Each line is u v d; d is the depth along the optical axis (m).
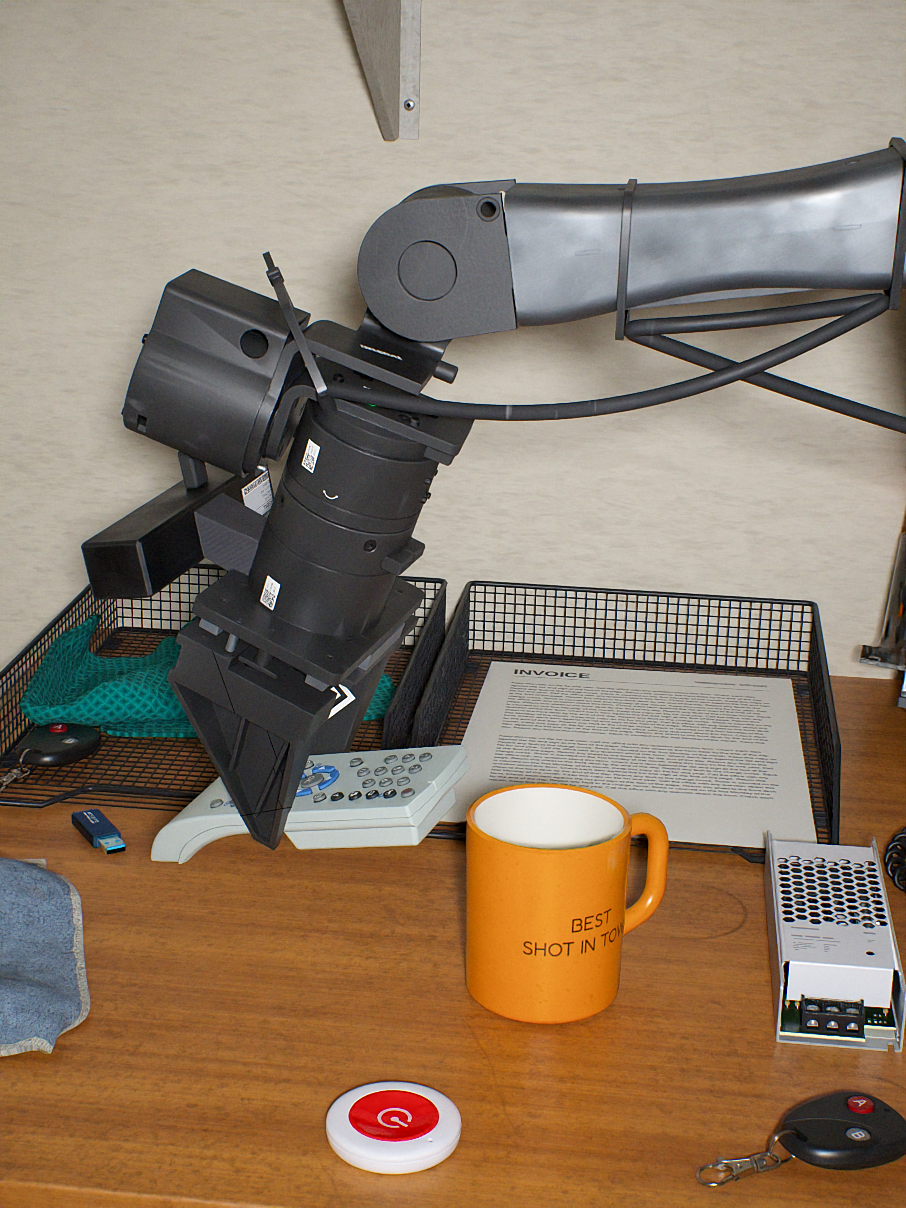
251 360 0.806
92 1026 0.946
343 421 0.803
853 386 1.375
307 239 1.393
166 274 1.414
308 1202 0.817
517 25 1.329
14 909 1.026
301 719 0.830
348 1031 0.947
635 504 1.422
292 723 0.833
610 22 1.321
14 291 1.433
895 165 0.743
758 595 1.431
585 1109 0.888
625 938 1.043
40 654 1.444
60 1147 0.851
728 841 1.143
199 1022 0.952
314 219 1.388
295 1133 0.864
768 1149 0.861
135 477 1.465
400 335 0.847
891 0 1.294
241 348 0.806
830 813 1.170
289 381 0.848
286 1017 0.958
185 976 0.994
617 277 0.767
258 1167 0.840
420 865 1.122
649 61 1.325
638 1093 0.901
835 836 1.129
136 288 1.420
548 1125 0.875
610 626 1.453
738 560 1.425
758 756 1.263
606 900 0.942
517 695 1.358
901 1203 0.826
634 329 0.773
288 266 1.401
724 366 0.787
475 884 0.952
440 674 1.287
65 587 1.500
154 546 0.830
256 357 0.807
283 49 1.354
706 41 1.317
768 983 1.001
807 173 0.768
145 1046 0.930
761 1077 0.916
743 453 1.400
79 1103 0.883
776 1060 0.931
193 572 1.483
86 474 1.470
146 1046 0.930
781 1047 0.942
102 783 1.210
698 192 0.760
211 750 0.865
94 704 1.269
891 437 1.382
